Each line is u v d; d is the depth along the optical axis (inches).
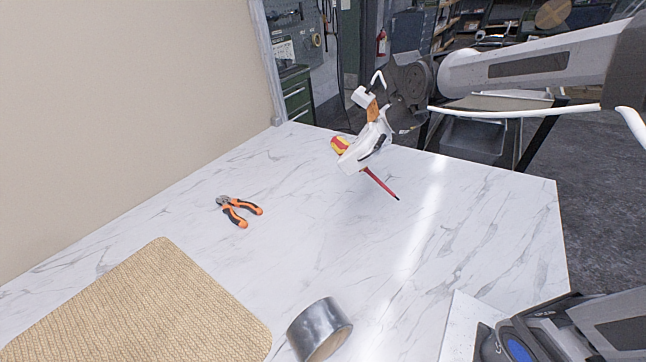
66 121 20.38
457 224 20.60
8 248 19.87
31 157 19.37
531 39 121.43
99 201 23.99
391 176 26.78
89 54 20.31
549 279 16.22
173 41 25.13
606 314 6.75
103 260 21.28
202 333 15.48
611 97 5.49
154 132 26.22
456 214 21.49
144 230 23.79
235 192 27.25
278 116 40.77
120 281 19.21
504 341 9.96
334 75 101.43
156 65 24.51
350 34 125.28
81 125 21.22
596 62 5.59
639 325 6.07
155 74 24.67
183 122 28.50
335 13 87.52
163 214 25.43
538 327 8.30
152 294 18.02
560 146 78.80
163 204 26.79
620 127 84.24
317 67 89.95
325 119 106.41
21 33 17.22
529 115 7.22
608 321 6.70
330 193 25.48
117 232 23.94
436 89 11.17
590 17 153.70
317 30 82.21
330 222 22.20
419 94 11.72
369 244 19.84
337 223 22.01
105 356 15.01
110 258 21.38
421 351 13.71
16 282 20.35
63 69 19.36
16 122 18.22
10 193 19.04
